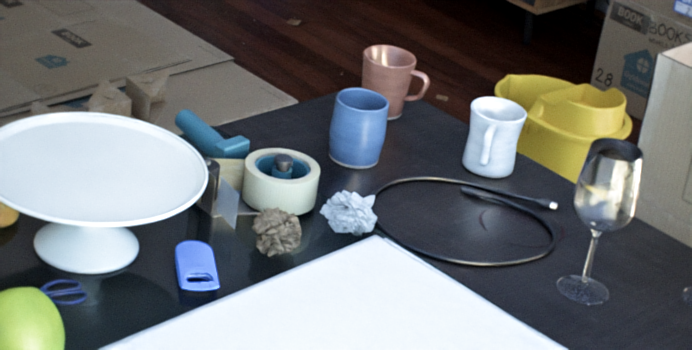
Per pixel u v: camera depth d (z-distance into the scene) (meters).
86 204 1.852
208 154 2.183
